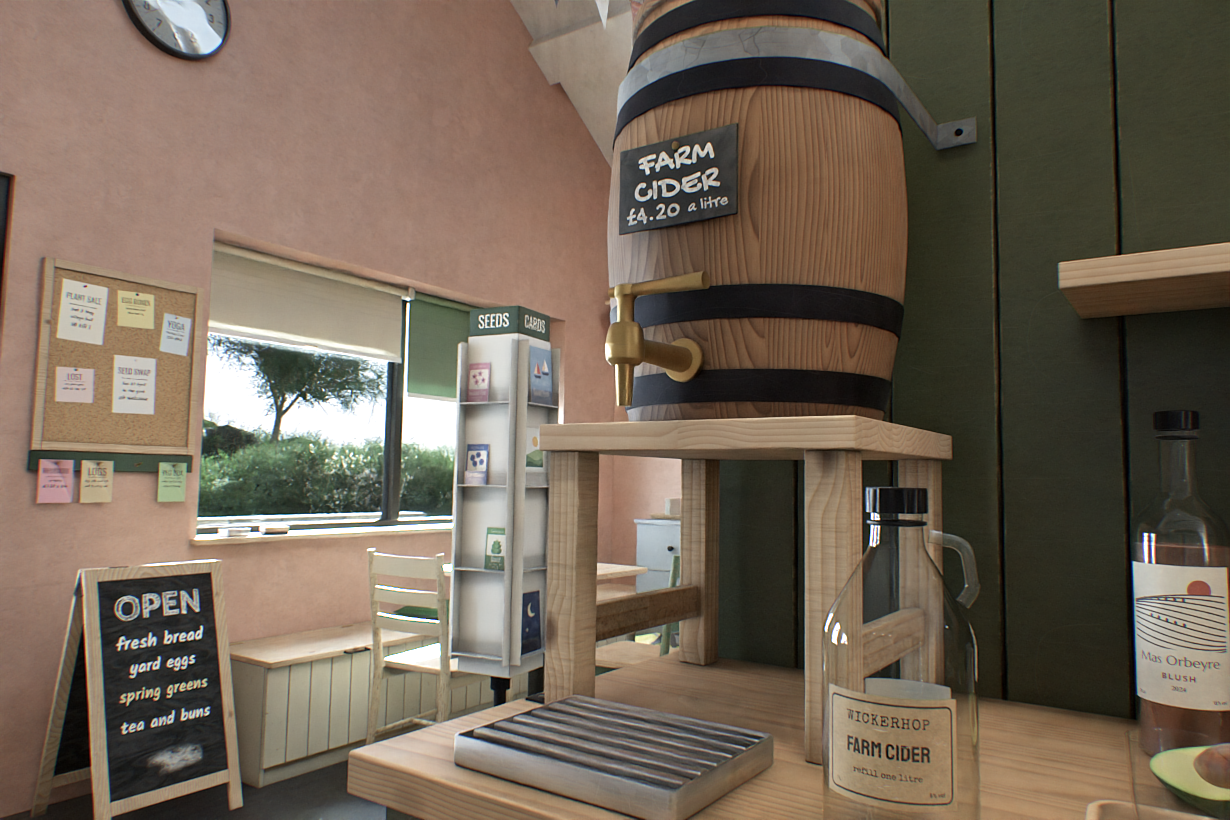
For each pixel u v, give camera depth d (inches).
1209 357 33.40
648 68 33.94
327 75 153.20
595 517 34.95
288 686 123.54
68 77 117.75
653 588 193.61
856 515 28.36
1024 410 37.07
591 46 193.86
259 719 121.00
